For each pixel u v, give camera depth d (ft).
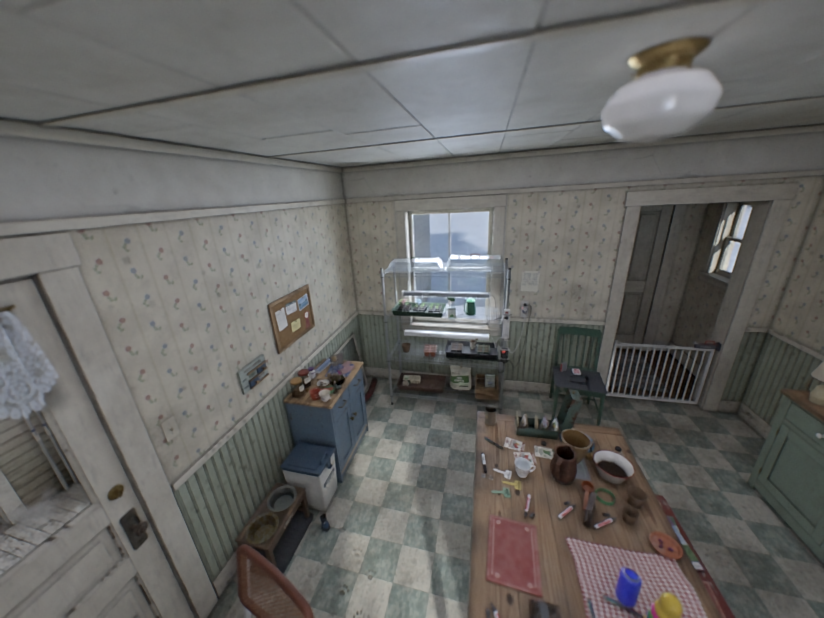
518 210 9.829
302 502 7.520
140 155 4.587
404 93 3.275
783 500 6.937
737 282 9.167
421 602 5.983
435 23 1.951
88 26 1.755
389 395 12.221
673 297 13.308
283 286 7.957
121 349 4.431
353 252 11.800
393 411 11.304
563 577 4.175
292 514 7.045
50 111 3.142
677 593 3.936
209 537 5.986
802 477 6.578
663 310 13.580
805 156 7.733
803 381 8.137
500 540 4.644
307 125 4.421
